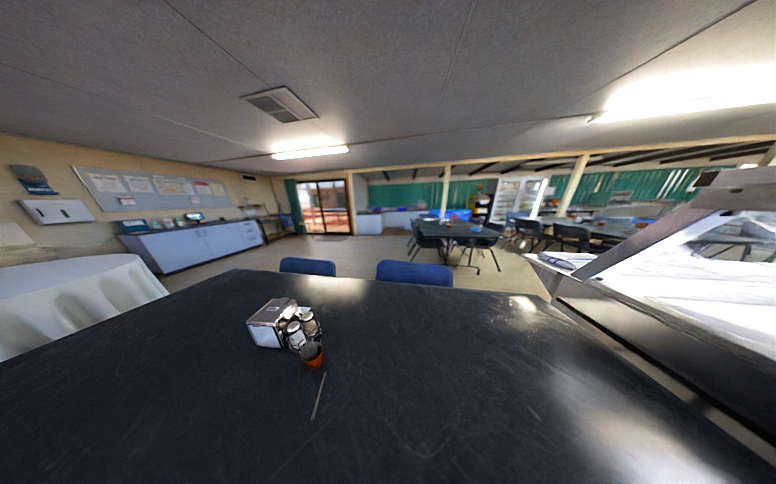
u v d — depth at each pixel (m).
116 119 1.303
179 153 2.185
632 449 0.260
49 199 1.637
